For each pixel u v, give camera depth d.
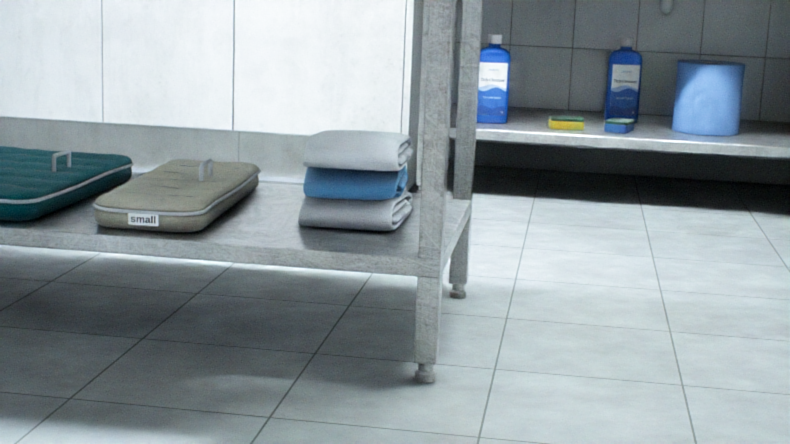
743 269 2.731
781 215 3.374
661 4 3.521
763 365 2.058
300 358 1.998
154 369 1.916
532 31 3.900
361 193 2.023
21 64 3.567
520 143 3.977
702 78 3.414
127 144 3.635
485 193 3.524
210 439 1.647
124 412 1.732
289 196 2.311
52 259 2.573
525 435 1.706
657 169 3.928
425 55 3.364
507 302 2.383
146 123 3.544
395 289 2.445
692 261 2.787
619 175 3.932
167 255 1.926
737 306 2.421
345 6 3.389
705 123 3.435
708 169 3.904
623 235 3.034
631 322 2.280
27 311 2.196
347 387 1.870
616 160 3.942
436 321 1.883
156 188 2.067
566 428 1.739
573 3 3.863
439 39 1.796
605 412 1.808
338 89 3.438
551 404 1.832
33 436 1.633
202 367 1.935
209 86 3.494
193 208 1.964
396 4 3.366
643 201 3.499
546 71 3.918
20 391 1.798
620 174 3.953
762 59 3.810
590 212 3.308
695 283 2.589
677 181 3.862
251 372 1.920
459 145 2.329
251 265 2.590
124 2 3.483
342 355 2.021
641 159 3.930
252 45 3.451
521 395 1.866
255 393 1.828
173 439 1.642
